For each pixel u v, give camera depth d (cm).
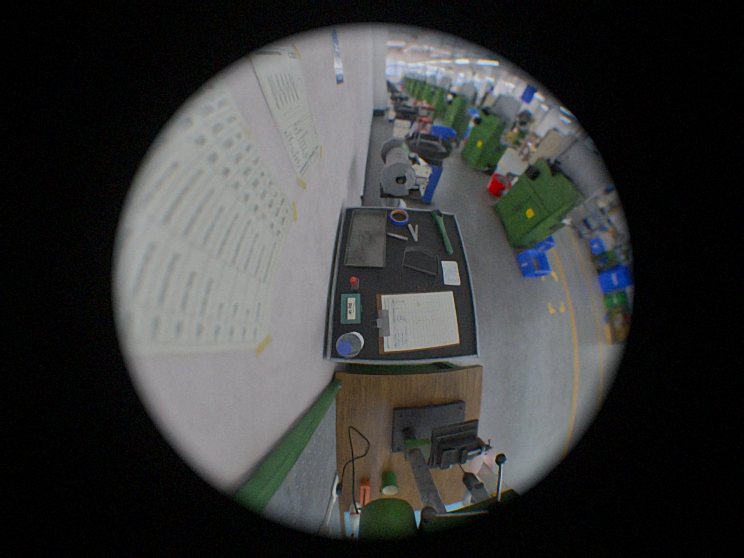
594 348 112.4
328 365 55.1
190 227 8.4
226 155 10.0
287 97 15.0
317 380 42.2
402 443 44.9
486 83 435.8
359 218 67.4
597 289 151.2
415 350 49.0
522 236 153.1
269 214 20.8
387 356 48.8
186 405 6.0
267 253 21.5
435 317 52.5
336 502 26.0
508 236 184.6
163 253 6.0
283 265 26.8
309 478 17.0
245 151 12.4
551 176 88.4
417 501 32.4
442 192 210.2
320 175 40.0
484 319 146.2
